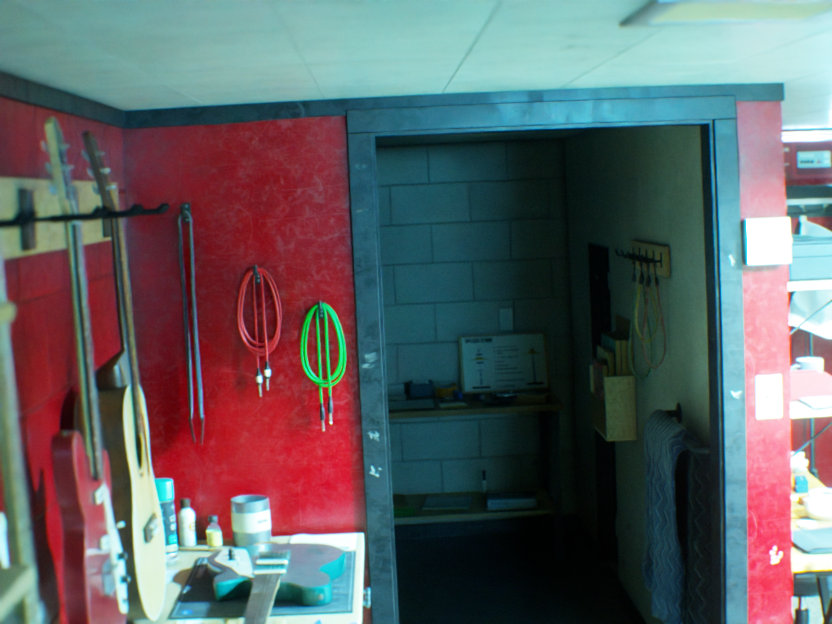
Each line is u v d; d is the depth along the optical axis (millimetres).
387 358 7673
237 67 2796
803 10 2162
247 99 3694
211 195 3877
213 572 3441
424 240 7631
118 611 2751
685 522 4675
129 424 2987
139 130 3859
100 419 2684
